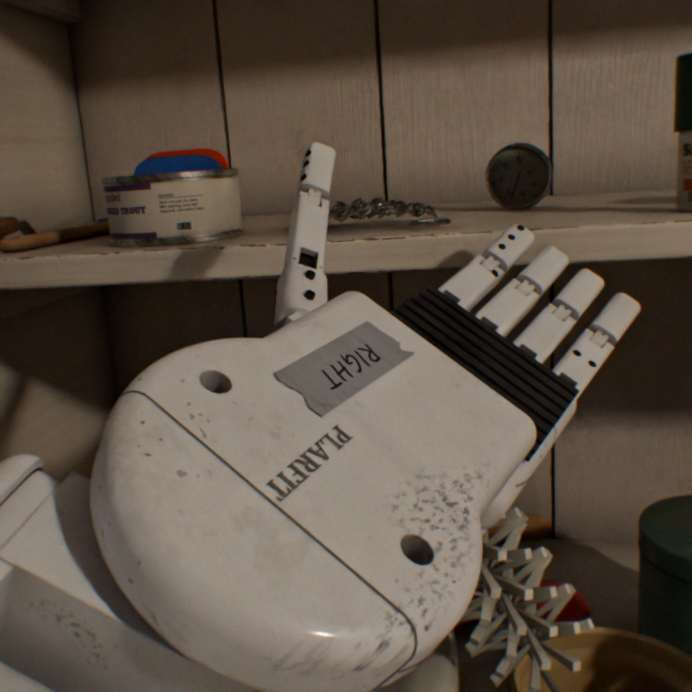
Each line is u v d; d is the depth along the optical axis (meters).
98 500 0.143
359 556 0.144
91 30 0.746
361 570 0.142
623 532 0.763
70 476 0.160
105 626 0.142
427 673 0.339
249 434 0.157
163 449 0.146
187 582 0.128
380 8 0.694
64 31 0.745
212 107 0.742
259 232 0.518
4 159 0.644
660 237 0.396
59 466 0.715
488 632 0.346
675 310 0.706
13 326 0.650
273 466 0.153
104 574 0.146
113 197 0.475
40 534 0.147
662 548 0.524
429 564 0.149
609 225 0.400
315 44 0.711
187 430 0.151
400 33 0.695
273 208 0.753
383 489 0.160
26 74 0.679
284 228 0.538
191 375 0.164
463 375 0.203
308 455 0.159
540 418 0.278
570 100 0.682
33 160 0.686
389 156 0.722
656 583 0.536
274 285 0.771
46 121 0.709
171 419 0.152
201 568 0.130
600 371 0.731
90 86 0.759
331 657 0.129
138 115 0.757
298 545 0.141
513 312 0.342
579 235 0.403
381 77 0.707
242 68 0.728
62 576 0.143
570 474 0.759
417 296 0.308
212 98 0.740
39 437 0.684
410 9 0.689
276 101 0.729
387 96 0.710
